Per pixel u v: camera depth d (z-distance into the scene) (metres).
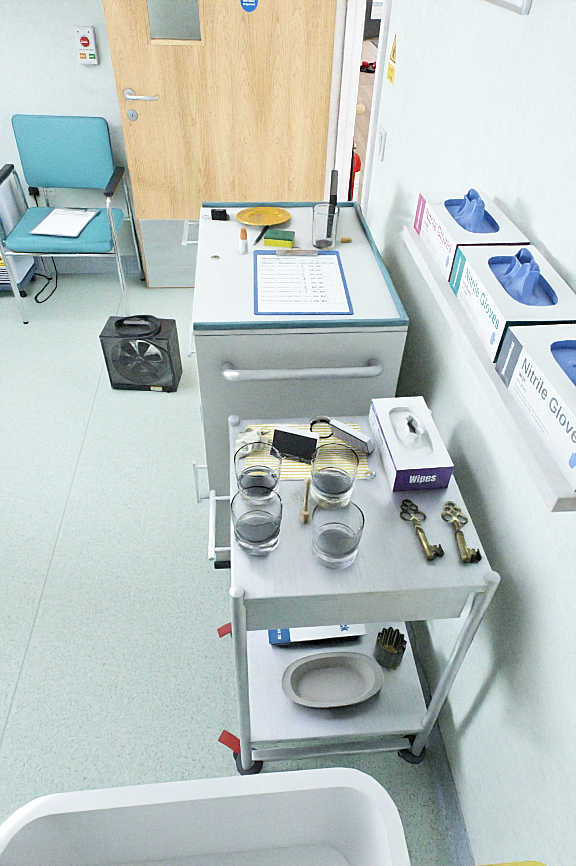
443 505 1.096
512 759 1.103
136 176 2.981
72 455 2.372
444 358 1.380
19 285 3.194
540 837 1.010
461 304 0.895
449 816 1.460
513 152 1.012
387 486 1.127
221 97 2.778
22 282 3.217
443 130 1.342
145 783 1.504
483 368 0.778
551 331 0.727
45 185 3.027
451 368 1.337
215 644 1.785
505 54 1.033
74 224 2.905
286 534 1.034
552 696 0.946
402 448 1.139
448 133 1.312
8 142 3.033
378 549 1.015
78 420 2.533
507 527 1.080
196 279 1.436
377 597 0.967
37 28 2.731
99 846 0.767
